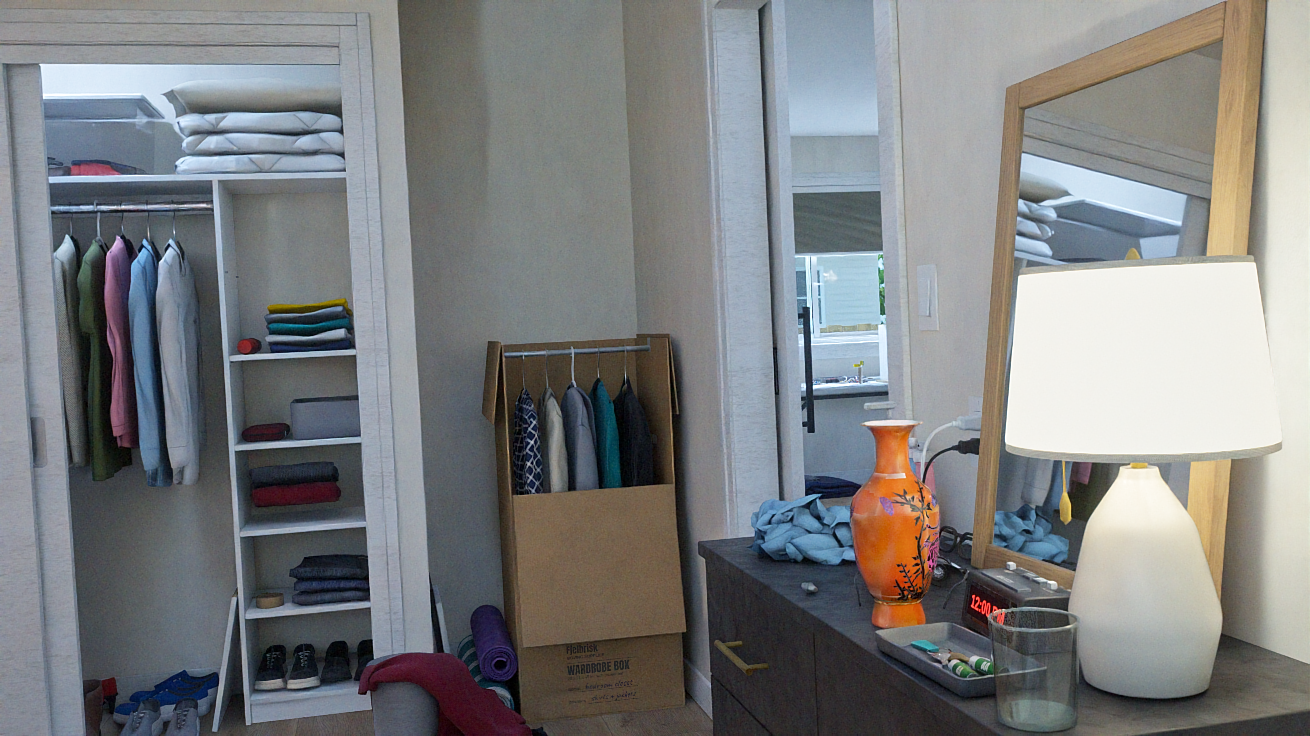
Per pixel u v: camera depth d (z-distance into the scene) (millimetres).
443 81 4179
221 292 3678
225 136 3671
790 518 1893
